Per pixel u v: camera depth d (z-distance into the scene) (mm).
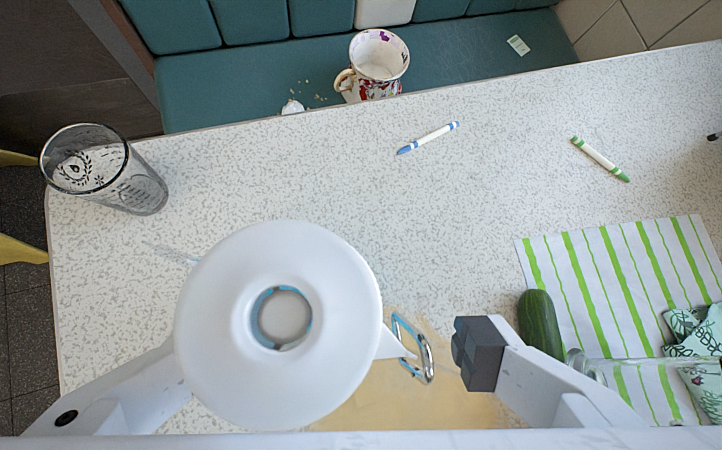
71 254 287
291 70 702
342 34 749
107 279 286
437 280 327
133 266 291
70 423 59
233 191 321
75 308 277
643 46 728
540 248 351
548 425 77
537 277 342
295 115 352
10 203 980
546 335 289
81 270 285
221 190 320
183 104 647
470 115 384
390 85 629
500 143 380
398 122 368
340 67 721
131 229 299
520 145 383
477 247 342
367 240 328
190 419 268
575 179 382
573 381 72
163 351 80
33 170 1013
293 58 710
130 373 72
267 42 717
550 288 341
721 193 407
